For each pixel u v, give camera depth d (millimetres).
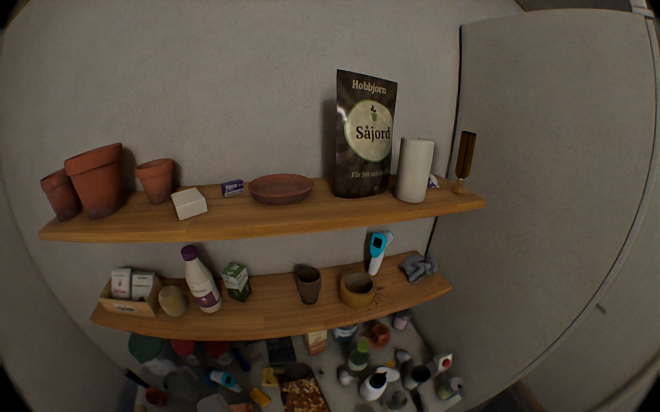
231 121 415
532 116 315
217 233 285
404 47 444
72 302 386
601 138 158
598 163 174
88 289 411
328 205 377
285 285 563
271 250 572
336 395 511
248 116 423
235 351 515
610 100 115
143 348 404
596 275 166
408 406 450
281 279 584
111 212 273
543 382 612
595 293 159
